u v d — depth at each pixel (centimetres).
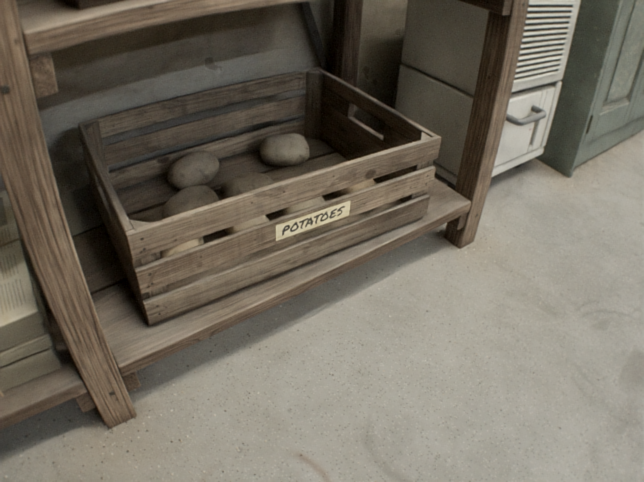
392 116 77.5
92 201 81.4
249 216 59.1
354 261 72.9
